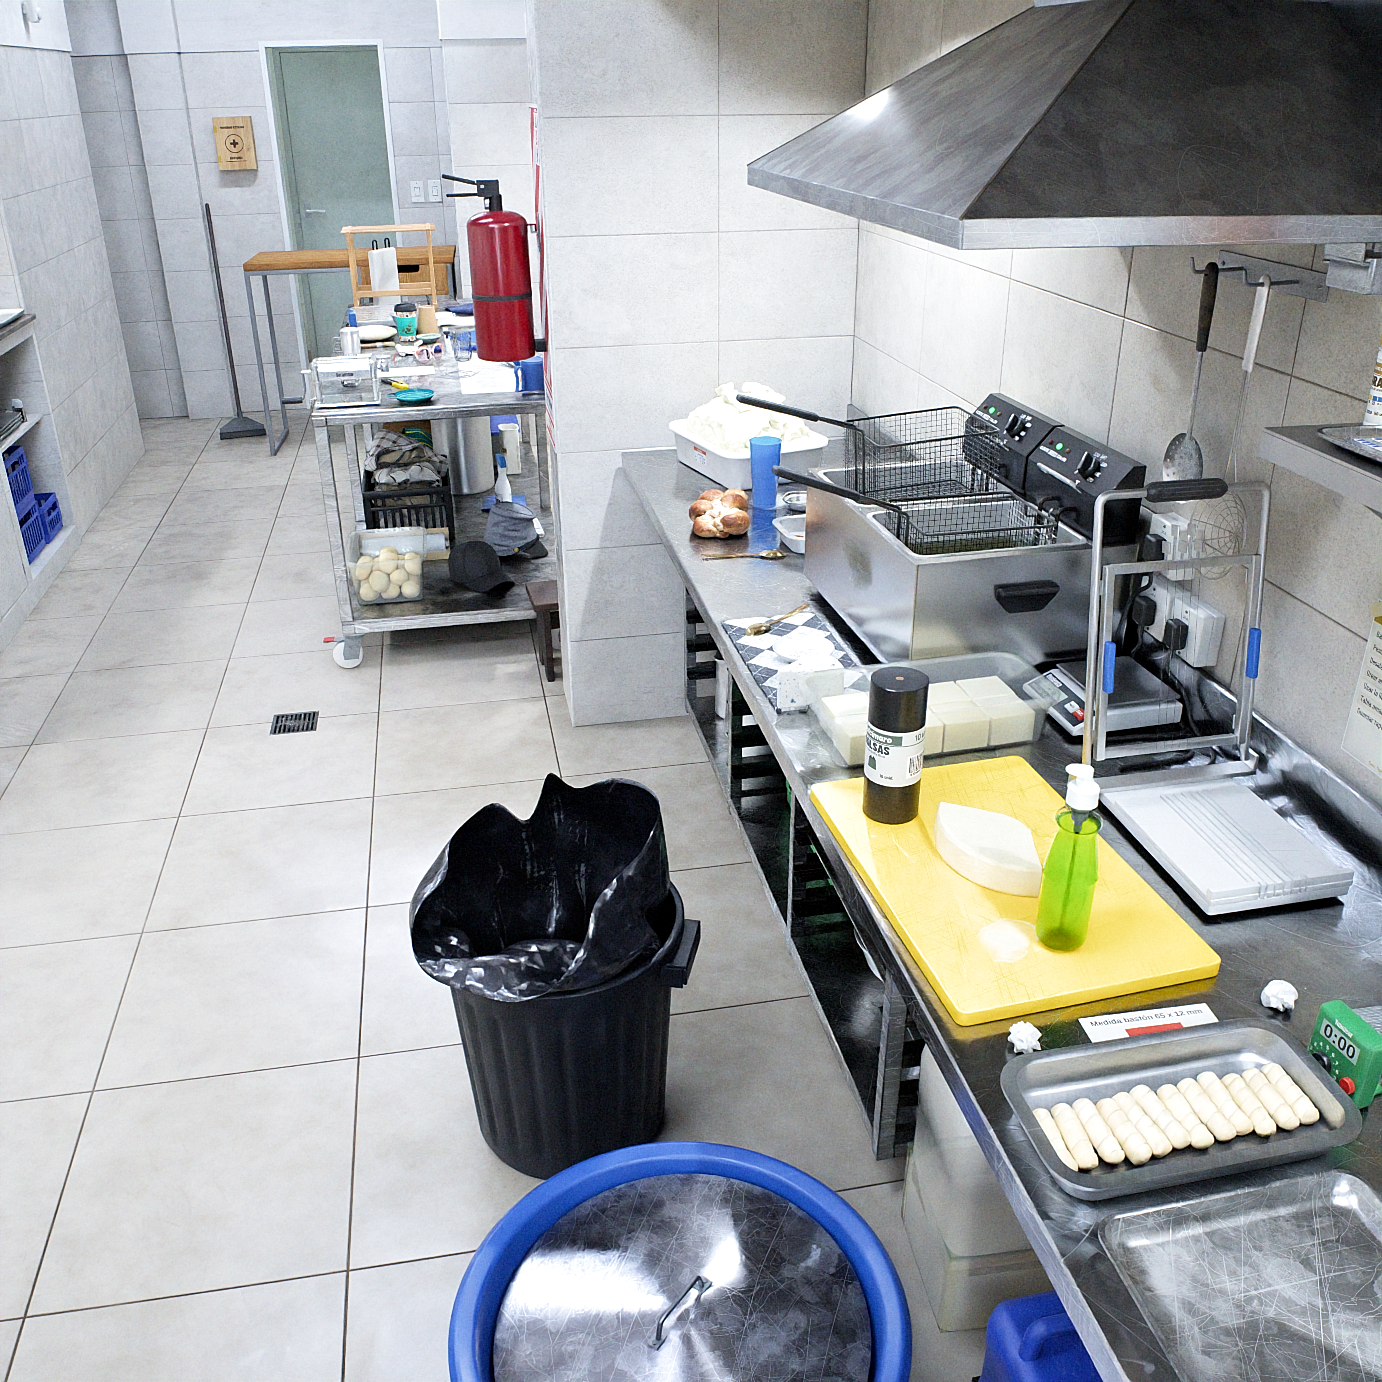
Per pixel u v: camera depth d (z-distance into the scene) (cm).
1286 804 170.7
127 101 658.1
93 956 278.4
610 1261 178.7
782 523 274.3
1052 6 163.5
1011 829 156.3
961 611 197.3
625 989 199.6
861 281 329.9
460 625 447.2
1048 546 198.5
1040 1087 123.7
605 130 305.0
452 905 217.8
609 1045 206.0
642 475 318.9
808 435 311.3
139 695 398.3
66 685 405.4
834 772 182.4
